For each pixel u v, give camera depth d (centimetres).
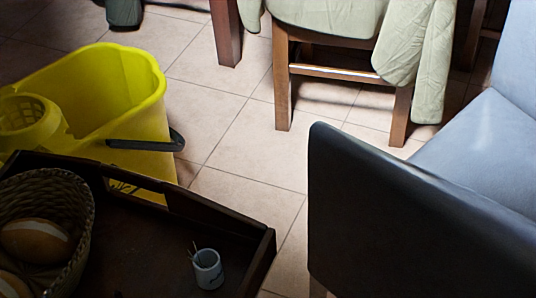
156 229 84.9
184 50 231.0
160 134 158.2
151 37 236.9
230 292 78.0
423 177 89.5
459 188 90.3
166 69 223.4
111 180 153.3
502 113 135.8
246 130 201.3
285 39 175.4
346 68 222.4
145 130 152.8
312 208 110.3
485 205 87.1
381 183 90.2
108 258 81.7
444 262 89.2
